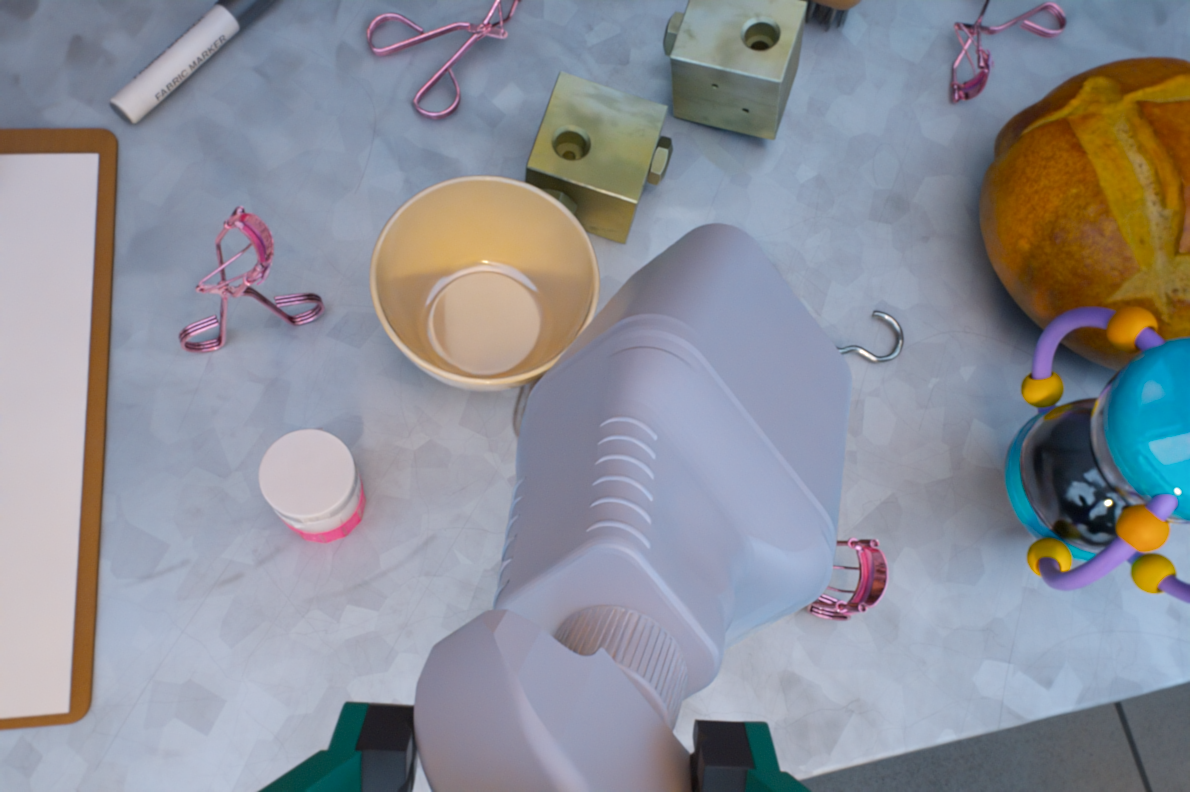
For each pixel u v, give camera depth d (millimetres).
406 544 573
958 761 1418
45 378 573
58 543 549
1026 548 614
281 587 559
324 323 605
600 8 691
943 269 663
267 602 556
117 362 585
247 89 643
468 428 596
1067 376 650
